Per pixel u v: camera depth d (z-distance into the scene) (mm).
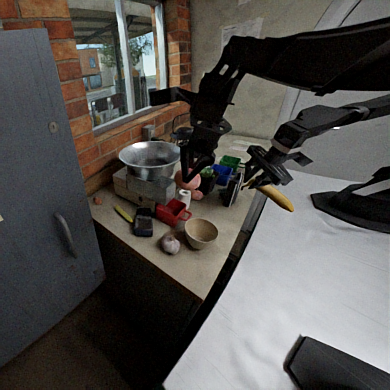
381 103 280
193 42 1072
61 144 397
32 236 423
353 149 712
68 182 442
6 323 456
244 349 274
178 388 255
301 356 252
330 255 366
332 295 309
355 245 376
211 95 225
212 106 227
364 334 271
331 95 693
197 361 278
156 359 805
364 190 415
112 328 1000
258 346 273
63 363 877
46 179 400
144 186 627
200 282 406
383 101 281
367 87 117
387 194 407
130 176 668
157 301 575
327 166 787
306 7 649
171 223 579
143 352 849
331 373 241
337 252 369
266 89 862
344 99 676
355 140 699
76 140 740
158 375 745
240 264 414
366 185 429
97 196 849
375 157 688
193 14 975
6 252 390
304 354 254
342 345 263
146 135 990
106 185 917
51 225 450
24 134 338
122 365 818
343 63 111
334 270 341
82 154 783
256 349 270
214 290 1029
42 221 429
